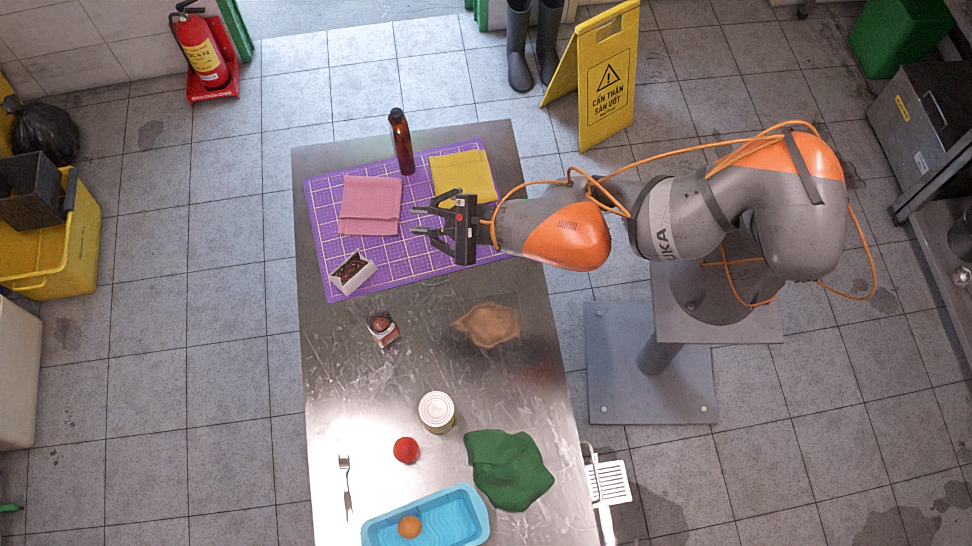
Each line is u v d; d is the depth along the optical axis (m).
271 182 2.661
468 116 2.798
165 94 2.834
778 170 0.943
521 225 1.172
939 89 2.487
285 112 2.797
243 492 2.189
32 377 2.281
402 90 2.848
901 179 2.652
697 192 1.008
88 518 2.138
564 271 2.525
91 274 2.435
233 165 2.691
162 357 2.368
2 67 2.618
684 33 3.006
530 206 1.180
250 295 2.469
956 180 2.479
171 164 2.691
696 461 2.252
